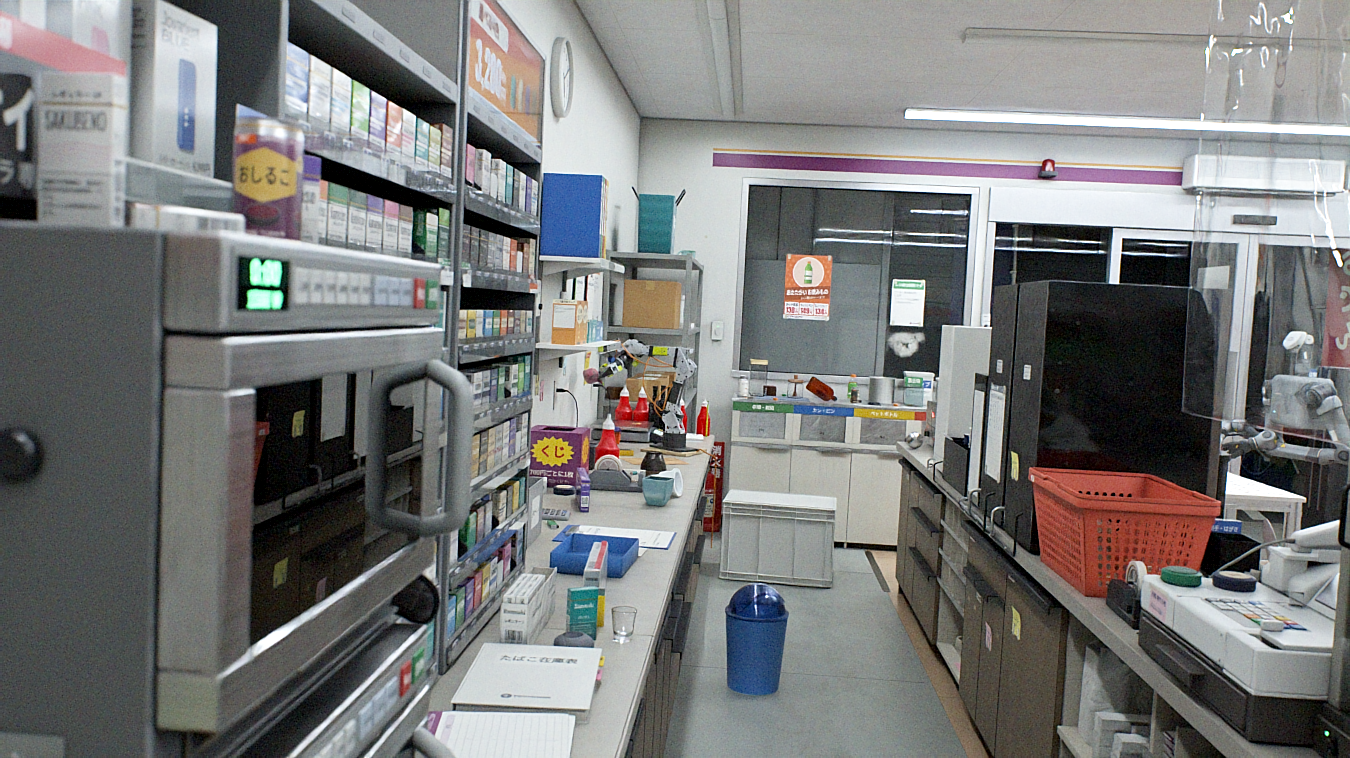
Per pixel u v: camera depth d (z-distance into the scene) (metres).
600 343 4.309
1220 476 3.002
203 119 0.995
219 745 0.687
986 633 3.577
